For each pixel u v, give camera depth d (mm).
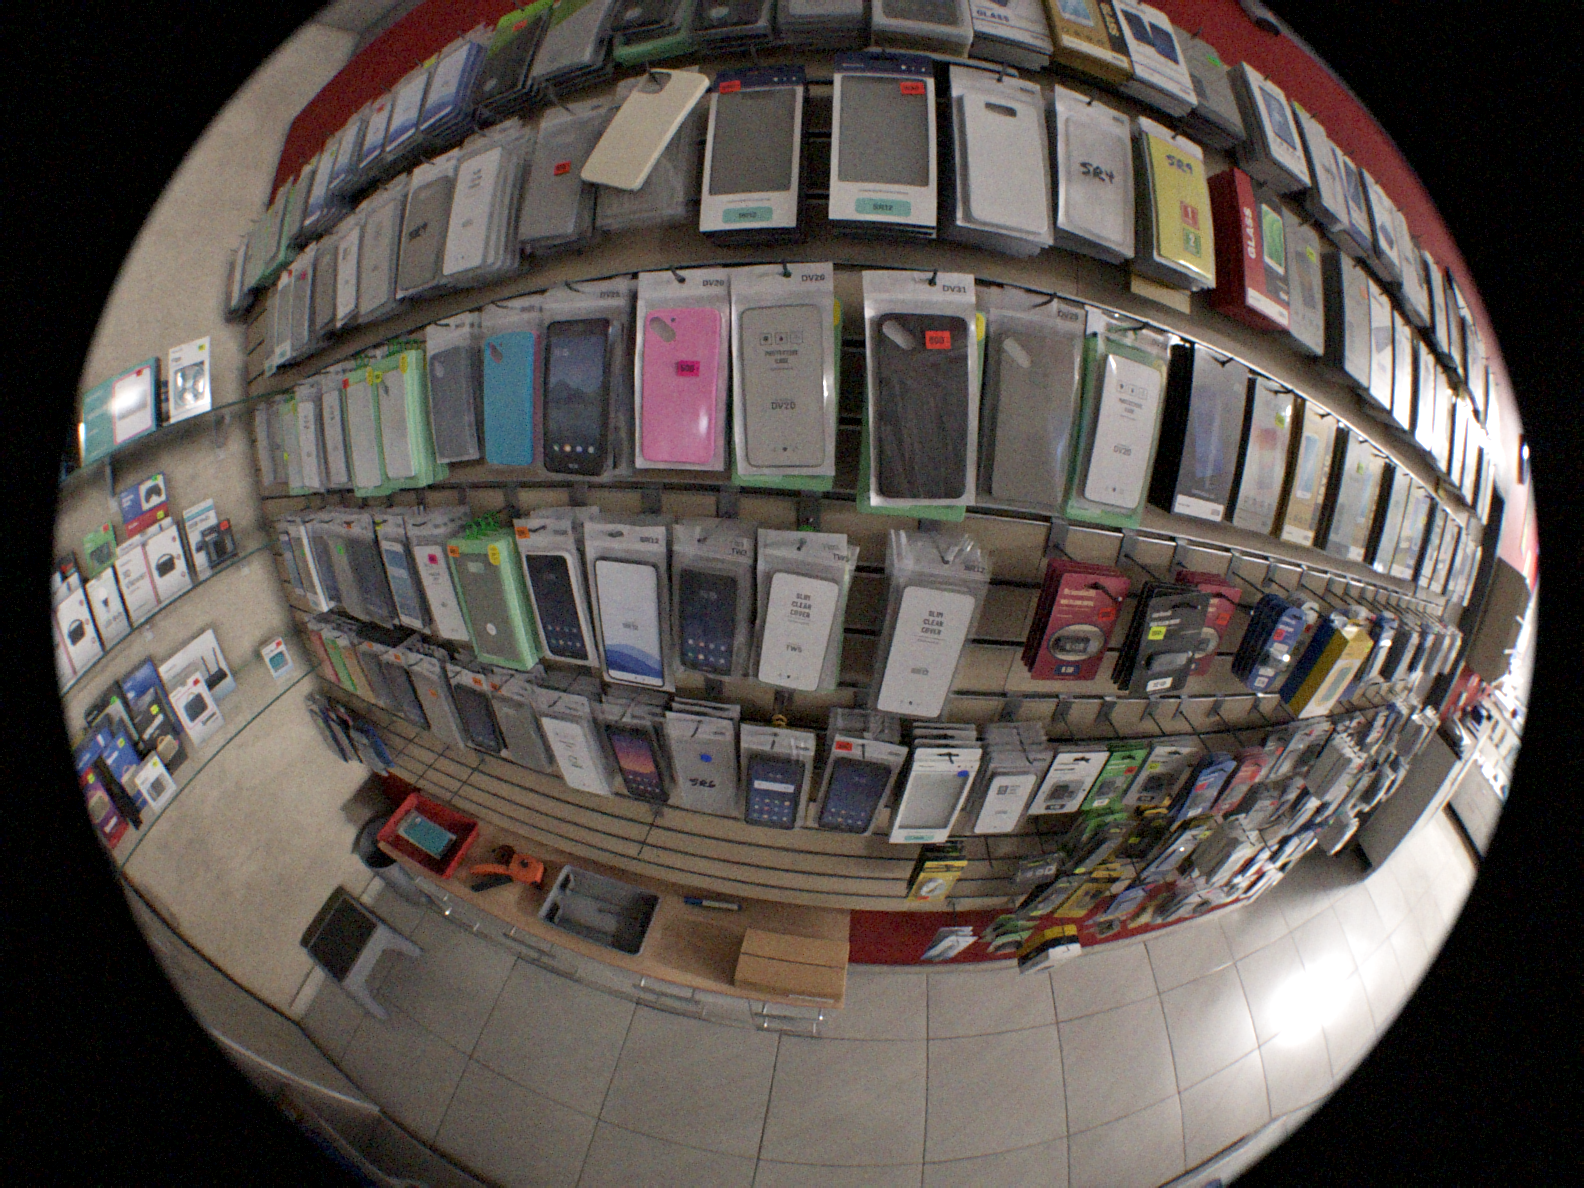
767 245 407
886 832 748
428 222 326
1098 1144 344
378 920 763
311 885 690
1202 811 480
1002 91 232
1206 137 201
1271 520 356
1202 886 533
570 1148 425
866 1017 969
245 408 479
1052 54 195
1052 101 230
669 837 842
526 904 818
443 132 280
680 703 615
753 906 922
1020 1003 936
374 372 405
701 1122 611
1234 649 517
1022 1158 399
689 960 771
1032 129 245
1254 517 361
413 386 420
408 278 358
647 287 364
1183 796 486
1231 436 324
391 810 1191
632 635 519
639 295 368
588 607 554
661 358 389
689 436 420
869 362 367
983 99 238
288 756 754
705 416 411
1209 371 304
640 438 430
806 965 724
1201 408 322
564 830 913
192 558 389
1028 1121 523
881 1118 634
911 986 1062
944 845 660
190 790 324
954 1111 621
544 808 885
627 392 433
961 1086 700
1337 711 527
